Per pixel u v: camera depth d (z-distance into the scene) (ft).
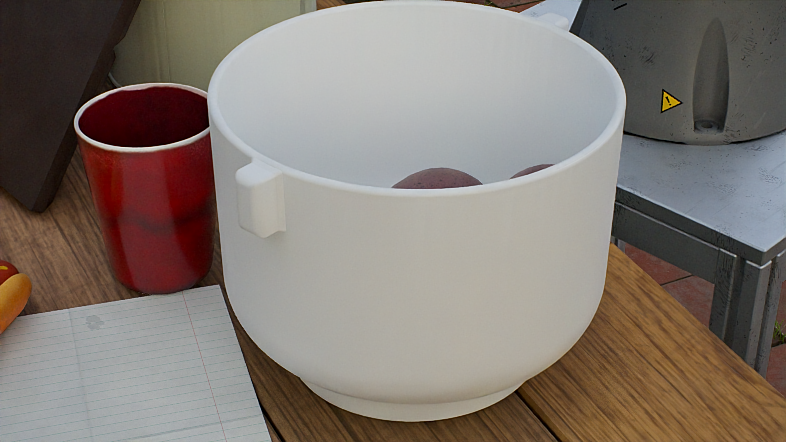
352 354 2.246
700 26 4.162
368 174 2.775
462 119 2.713
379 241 2.119
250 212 2.136
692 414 2.448
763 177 4.114
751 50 4.204
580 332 2.382
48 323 2.647
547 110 2.599
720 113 4.283
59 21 2.950
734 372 2.541
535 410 2.465
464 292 2.172
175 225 2.621
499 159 2.722
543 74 2.575
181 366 2.544
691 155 4.215
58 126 2.918
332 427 2.418
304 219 2.145
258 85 2.526
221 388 2.495
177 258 2.666
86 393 2.483
